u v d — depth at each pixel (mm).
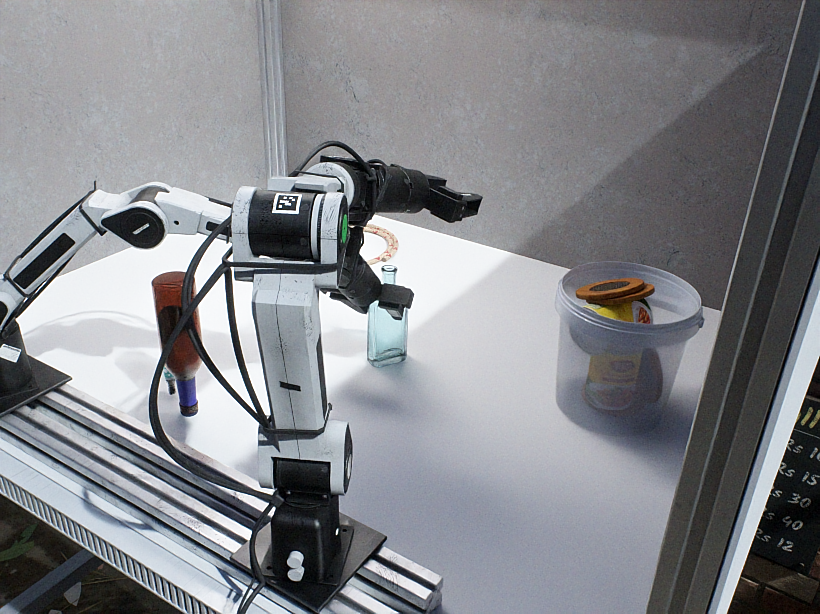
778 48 1309
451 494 1056
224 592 905
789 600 1860
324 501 834
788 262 426
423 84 1706
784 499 1748
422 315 1486
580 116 1540
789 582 1842
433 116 1724
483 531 998
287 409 757
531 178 1652
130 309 1472
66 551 2123
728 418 491
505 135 1646
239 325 1433
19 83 1400
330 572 867
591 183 1582
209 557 933
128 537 975
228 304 691
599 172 1564
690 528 530
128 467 1024
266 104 1925
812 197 407
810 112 400
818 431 1645
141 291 1536
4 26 1349
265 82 1900
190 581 918
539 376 1315
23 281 1066
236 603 892
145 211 1003
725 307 455
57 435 1083
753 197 422
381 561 905
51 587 1743
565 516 1026
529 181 1657
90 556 1823
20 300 1084
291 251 674
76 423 1140
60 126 1491
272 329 682
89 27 1483
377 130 1821
